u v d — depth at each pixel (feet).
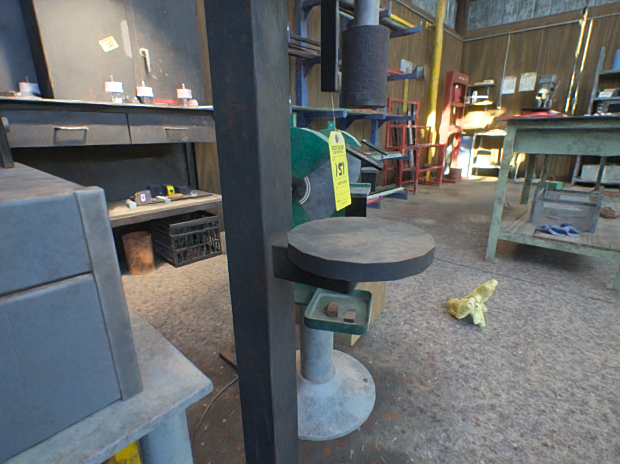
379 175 14.564
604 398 3.267
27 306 0.555
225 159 1.289
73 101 4.586
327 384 3.201
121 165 6.659
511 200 12.745
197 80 6.594
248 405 1.643
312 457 2.698
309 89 10.286
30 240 0.541
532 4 16.874
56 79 4.945
